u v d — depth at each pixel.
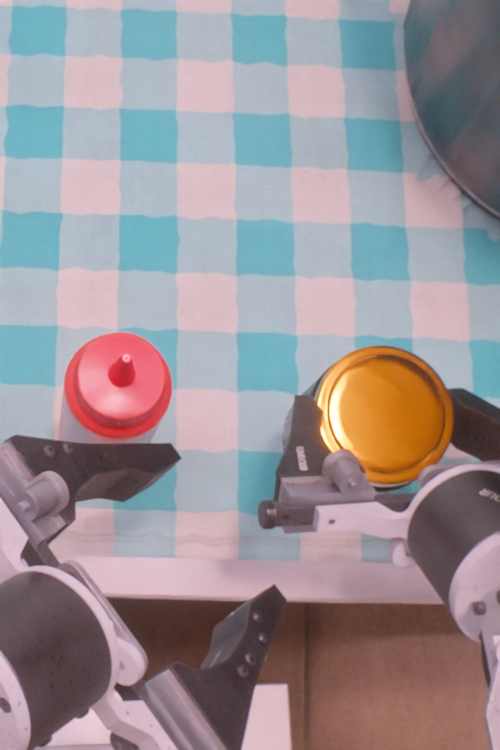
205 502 0.656
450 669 1.323
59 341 0.678
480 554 0.448
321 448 0.536
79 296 0.685
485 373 0.676
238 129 0.713
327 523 0.502
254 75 0.722
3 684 0.374
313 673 1.322
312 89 0.720
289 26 0.731
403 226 0.698
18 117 0.713
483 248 0.695
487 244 0.696
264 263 0.691
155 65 0.723
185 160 0.707
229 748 0.425
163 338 0.679
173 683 0.430
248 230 0.696
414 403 0.582
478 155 0.636
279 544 0.650
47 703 0.386
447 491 0.484
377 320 0.683
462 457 0.663
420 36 0.643
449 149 0.662
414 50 0.661
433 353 0.678
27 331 0.680
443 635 1.333
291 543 0.651
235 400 0.671
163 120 0.714
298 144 0.711
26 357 0.676
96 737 0.852
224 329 0.681
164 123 0.713
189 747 0.420
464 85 0.600
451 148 0.658
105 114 0.714
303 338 0.680
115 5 0.733
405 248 0.695
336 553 0.649
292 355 0.677
